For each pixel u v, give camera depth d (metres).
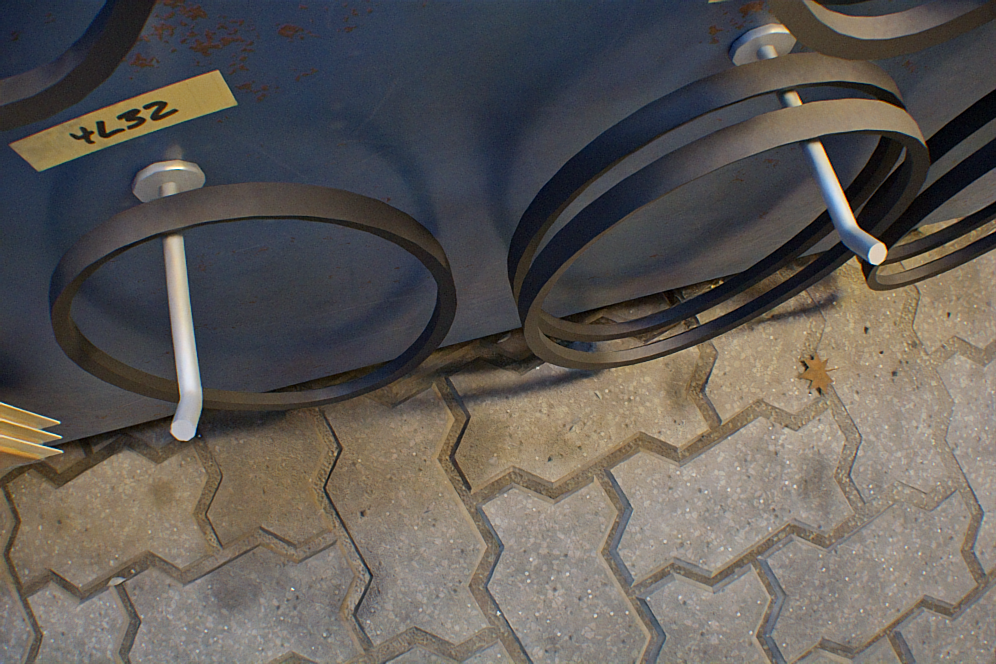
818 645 0.662
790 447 0.698
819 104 0.270
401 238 0.326
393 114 0.286
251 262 0.378
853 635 0.656
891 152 0.373
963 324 0.727
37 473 0.689
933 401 0.708
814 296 0.732
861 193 0.429
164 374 0.510
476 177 0.357
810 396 0.709
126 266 0.340
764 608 0.666
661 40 0.280
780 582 0.669
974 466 0.693
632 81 0.306
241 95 0.246
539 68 0.281
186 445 0.697
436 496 0.687
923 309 0.730
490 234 0.429
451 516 0.683
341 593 0.666
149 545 0.672
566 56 0.277
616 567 0.680
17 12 0.172
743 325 0.724
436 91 0.279
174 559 0.670
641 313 0.727
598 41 0.272
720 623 0.661
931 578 0.667
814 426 0.703
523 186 0.379
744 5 0.267
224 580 0.667
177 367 0.255
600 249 0.501
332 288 0.444
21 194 0.254
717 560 0.674
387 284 0.462
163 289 0.377
